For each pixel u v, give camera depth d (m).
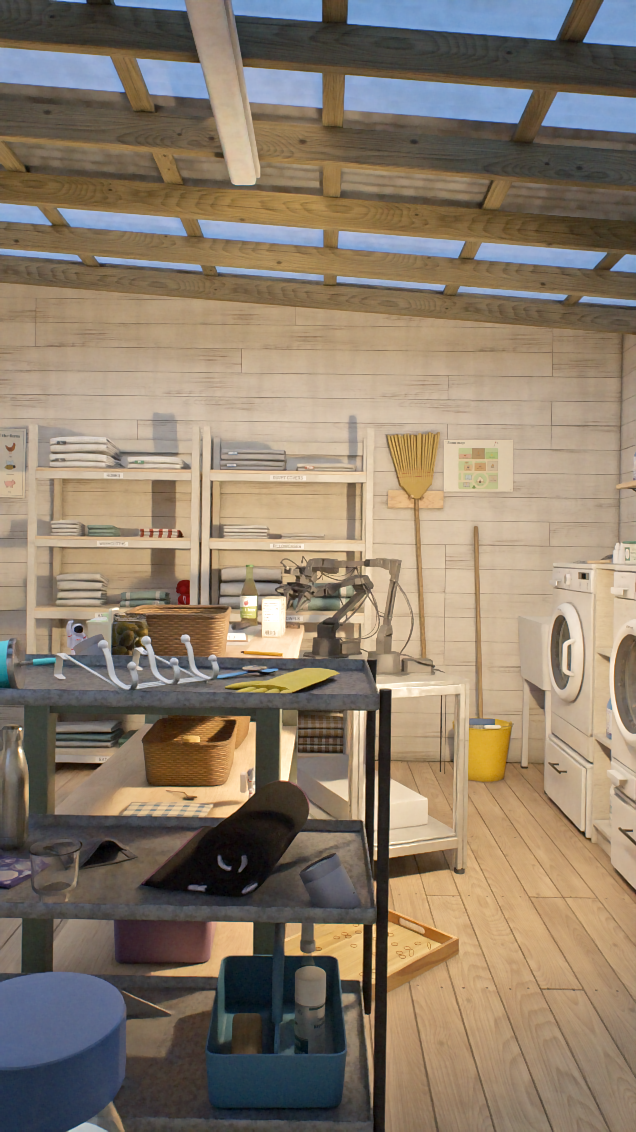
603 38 2.255
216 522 4.732
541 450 4.753
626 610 3.007
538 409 4.752
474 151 2.781
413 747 4.775
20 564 4.786
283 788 1.796
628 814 2.953
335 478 4.315
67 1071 0.206
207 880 1.531
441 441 4.758
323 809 3.364
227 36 2.040
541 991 2.265
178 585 4.692
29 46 2.266
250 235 3.918
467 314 4.423
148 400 4.772
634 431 4.536
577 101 2.570
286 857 1.717
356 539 4.768
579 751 3.603
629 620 2.976
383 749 1.431
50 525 4.783
